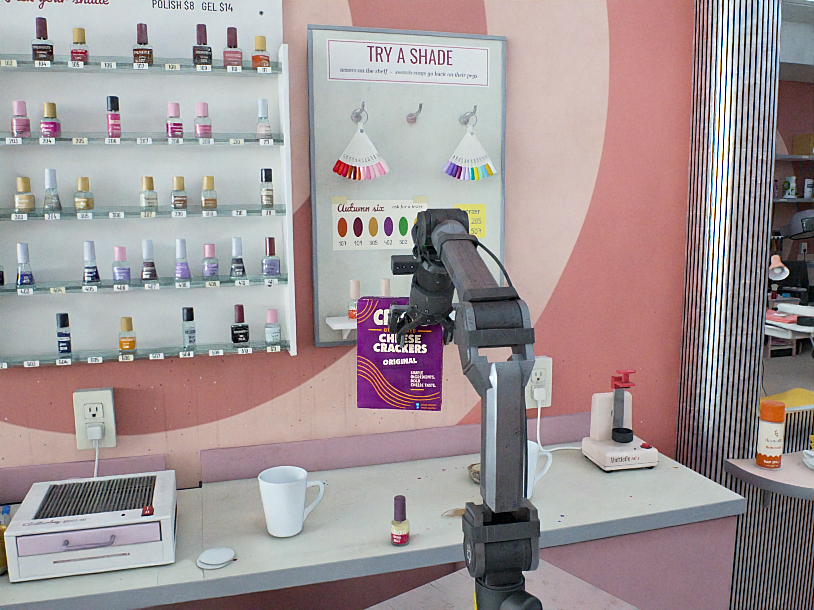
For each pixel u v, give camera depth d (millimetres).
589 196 1649
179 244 1344
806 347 1728
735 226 1631
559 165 1617
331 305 1500
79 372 1390
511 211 1599
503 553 851
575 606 964
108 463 1406
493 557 849
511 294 887
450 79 1502
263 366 1491
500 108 1543
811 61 1615
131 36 1316
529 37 1554
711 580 1380
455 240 1026
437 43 1484
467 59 1507
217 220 1408
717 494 1380
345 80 1441
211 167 1391
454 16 1500
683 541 1345
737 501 1354
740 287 1647
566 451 1641
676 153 1699
